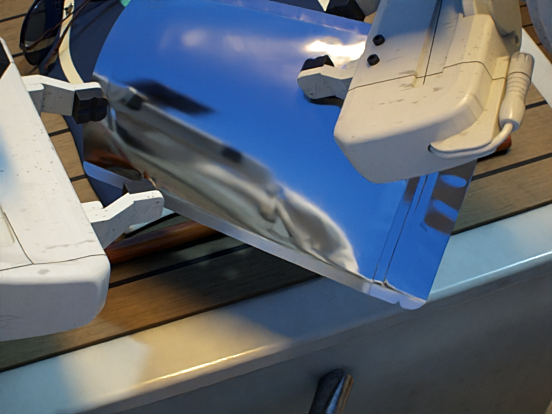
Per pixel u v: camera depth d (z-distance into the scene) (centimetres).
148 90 57.6
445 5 49.8
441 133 44.9
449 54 46.6
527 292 75.2
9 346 64.6
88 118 55.6
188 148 57.5
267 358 65.5
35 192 46.9
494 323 77.2
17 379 63.5
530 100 78.4
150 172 59.3
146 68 57.7
